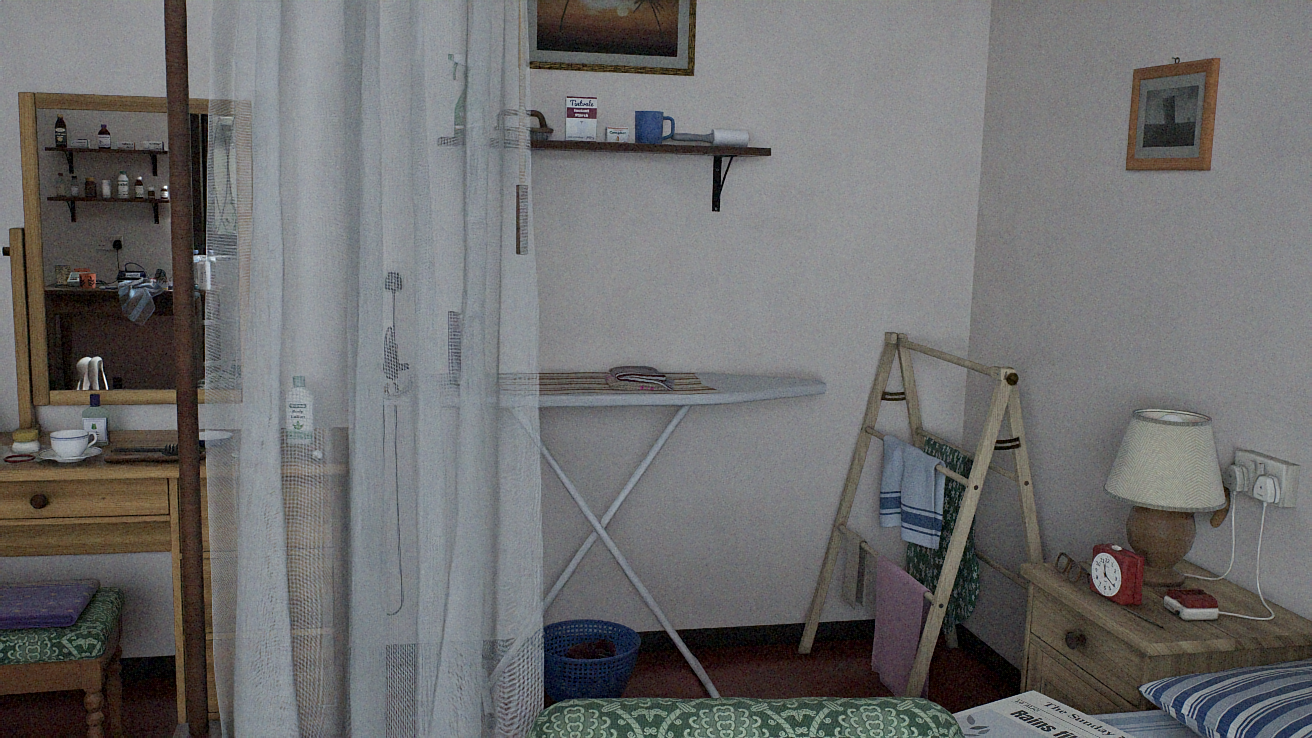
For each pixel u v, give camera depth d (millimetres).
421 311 1686
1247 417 2535
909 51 3580
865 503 3780
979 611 3708
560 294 3474
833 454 3731
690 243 3531
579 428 3548
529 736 1626
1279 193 2438
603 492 3594
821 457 3724
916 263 3690
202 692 1720
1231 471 2490
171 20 1571
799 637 3800
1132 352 2931
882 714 1639
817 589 3694
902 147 3622
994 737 1883
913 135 3624
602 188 3452
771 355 3638
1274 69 2449
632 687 3434
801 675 3552
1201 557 2683
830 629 3818
